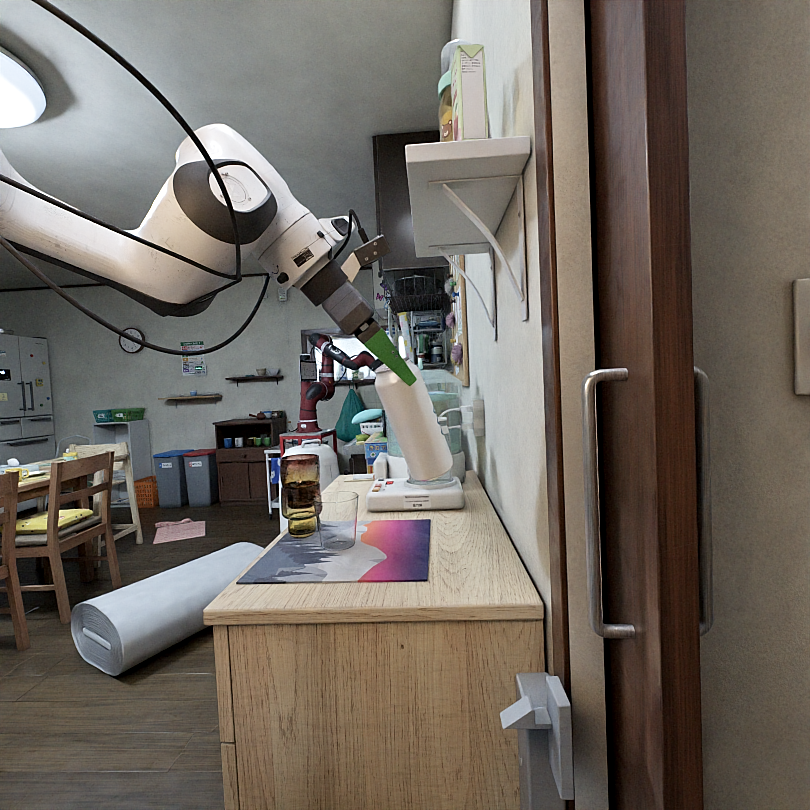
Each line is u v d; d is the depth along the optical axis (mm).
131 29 1539
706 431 398
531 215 550
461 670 571
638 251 370
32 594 2608
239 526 3758
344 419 4563
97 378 4903
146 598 1928
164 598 1953
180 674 1791
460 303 1585
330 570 678
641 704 403
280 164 2499
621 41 384
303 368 3408
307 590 620
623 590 431
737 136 458
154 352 4858
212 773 1315
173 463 4469
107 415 4796
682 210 350
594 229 479
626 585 424
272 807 592
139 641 1788
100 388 4906
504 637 566
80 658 1935
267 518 3959
